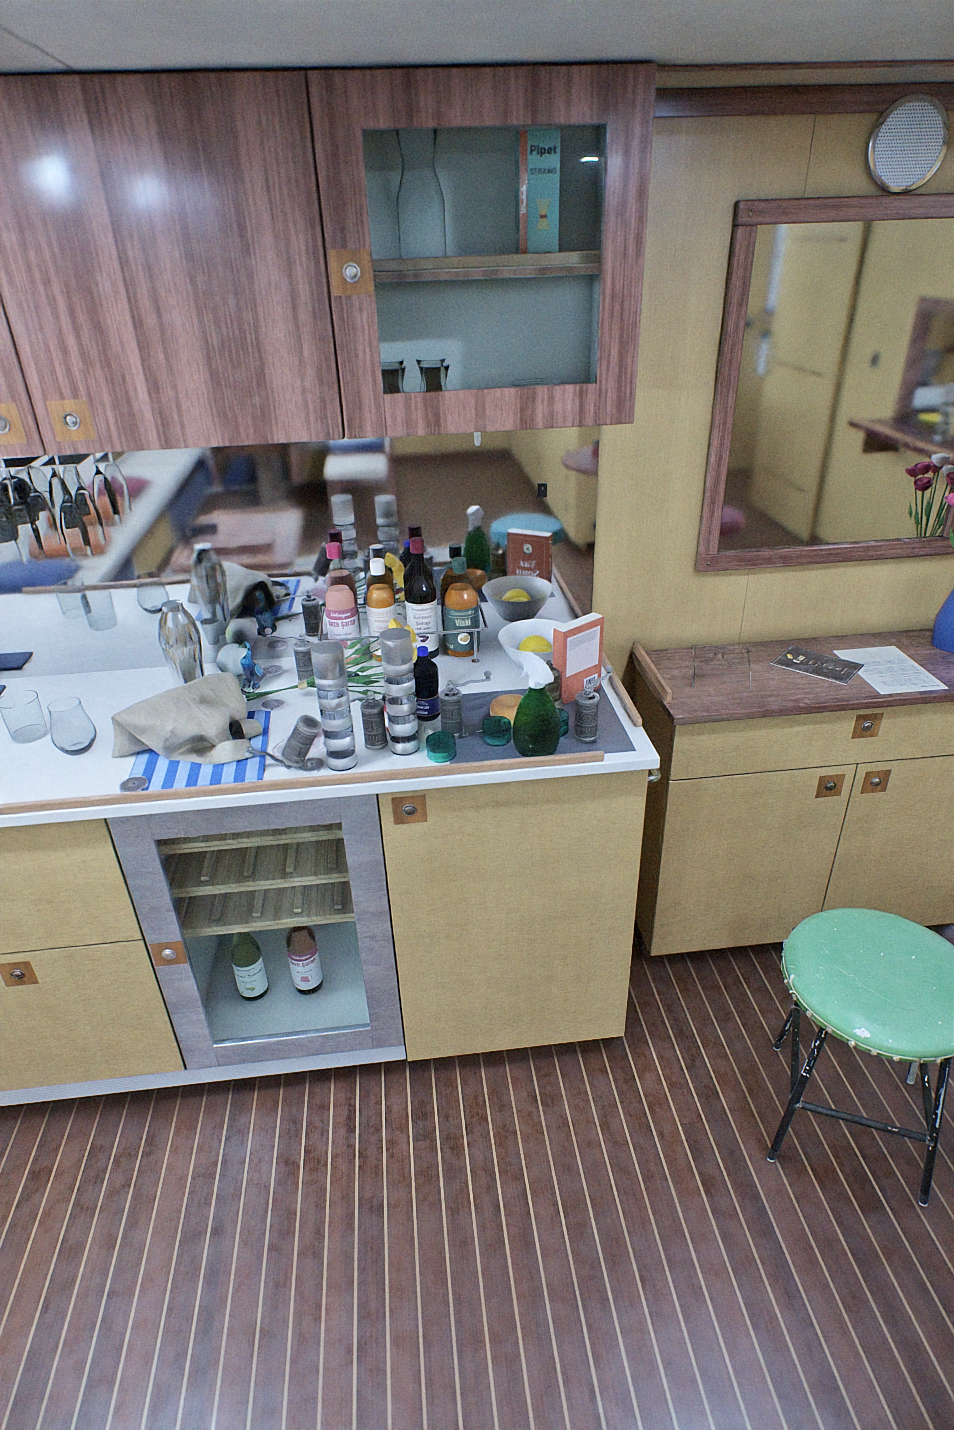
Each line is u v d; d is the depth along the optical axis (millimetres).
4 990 1777
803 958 1735
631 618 2142
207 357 1440
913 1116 1952
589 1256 1708
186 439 1503
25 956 1736
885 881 2267
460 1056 2132
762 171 1670
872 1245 1710
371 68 1294
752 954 2400
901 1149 1884
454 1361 1557
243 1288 1676
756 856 2166
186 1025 1892
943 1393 1491
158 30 1017
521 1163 1883
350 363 1470
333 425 1520
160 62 1197
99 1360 1575
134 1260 1729
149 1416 1498
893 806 2132
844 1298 1628
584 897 1831
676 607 2141
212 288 1388
